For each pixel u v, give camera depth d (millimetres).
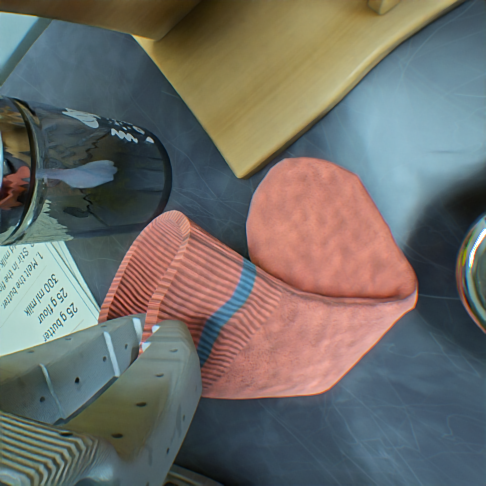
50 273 276
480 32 107
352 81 132
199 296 105
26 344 297
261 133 165
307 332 114
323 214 139
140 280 133
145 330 95
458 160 108
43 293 281
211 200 198
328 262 136
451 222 109
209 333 107
